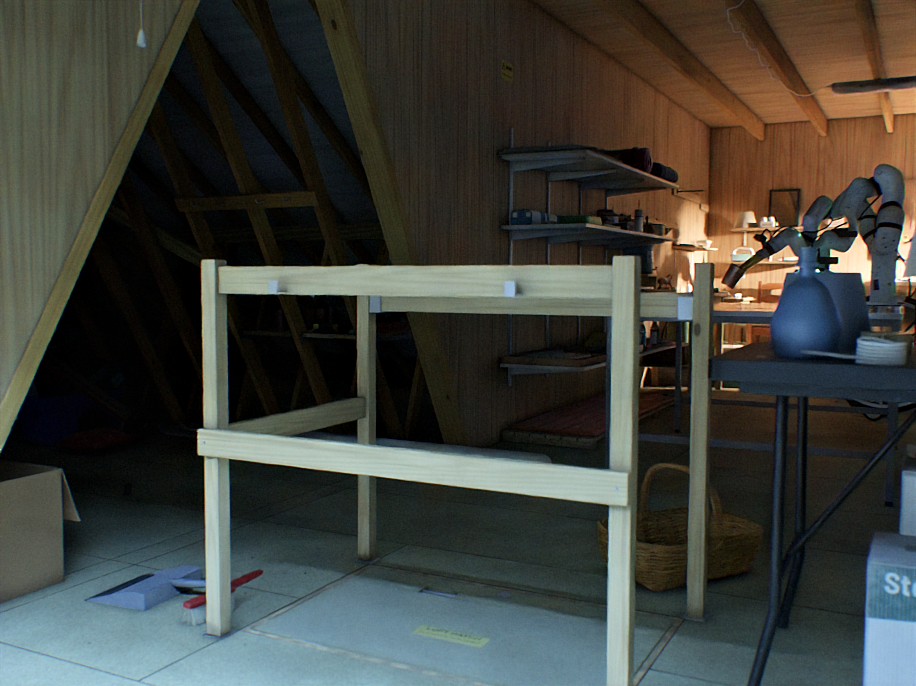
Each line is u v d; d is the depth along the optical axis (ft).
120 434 15.609
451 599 8.430
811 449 12.325
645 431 17.815
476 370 15.720
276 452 7.005
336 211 18.700
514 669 6.921
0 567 8.255
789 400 22.504
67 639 7.457
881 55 21.369
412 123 13.496
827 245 13.384
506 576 9.079
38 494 8.586
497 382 16.514
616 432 5.816
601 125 21.213
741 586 8.807
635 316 5.752
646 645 7.385
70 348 19.521
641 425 18.549
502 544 10.176
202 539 10.329
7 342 7.655
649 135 24.849
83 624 7.781
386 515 11.408
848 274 6.964
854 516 11.441
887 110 25.308
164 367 28.793
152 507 11.765
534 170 17.716
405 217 13.358
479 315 15.751
